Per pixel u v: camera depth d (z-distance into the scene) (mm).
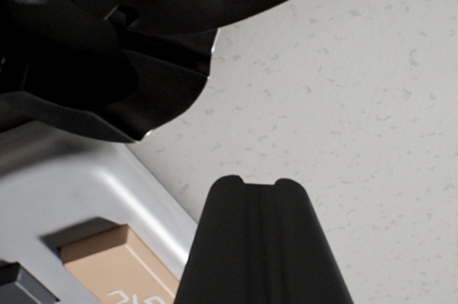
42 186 169
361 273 214
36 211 173
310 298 52
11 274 183
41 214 174
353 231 202
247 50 164
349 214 198
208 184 189
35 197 171
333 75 169
